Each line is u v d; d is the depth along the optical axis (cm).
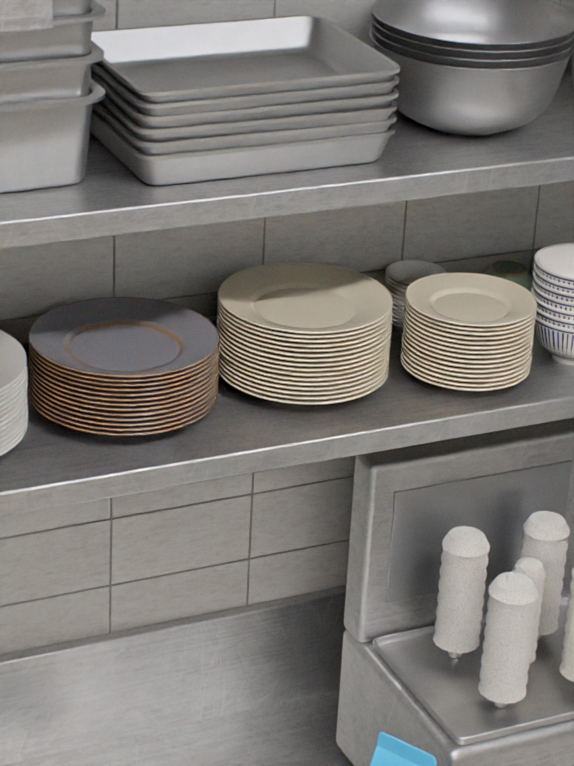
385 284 258.6
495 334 241.3
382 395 243.1
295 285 247.2
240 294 242.4
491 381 243.5
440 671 256.3
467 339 241.3
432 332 242.0
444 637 256.0
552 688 254.1
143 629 269.7
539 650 261.7
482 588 253.9
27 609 262.0
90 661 266.9
